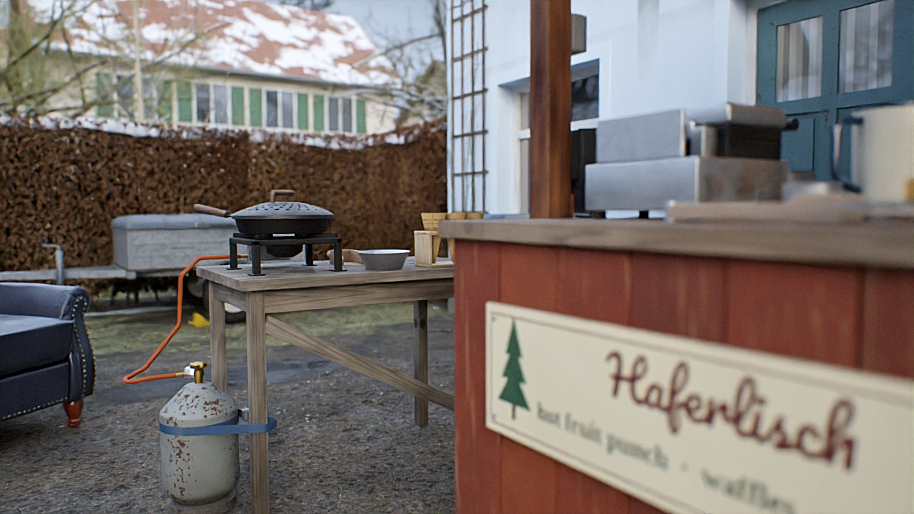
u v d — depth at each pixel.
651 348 0.878
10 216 5.956
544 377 1.062
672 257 0.863
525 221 1.138
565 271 1.034
